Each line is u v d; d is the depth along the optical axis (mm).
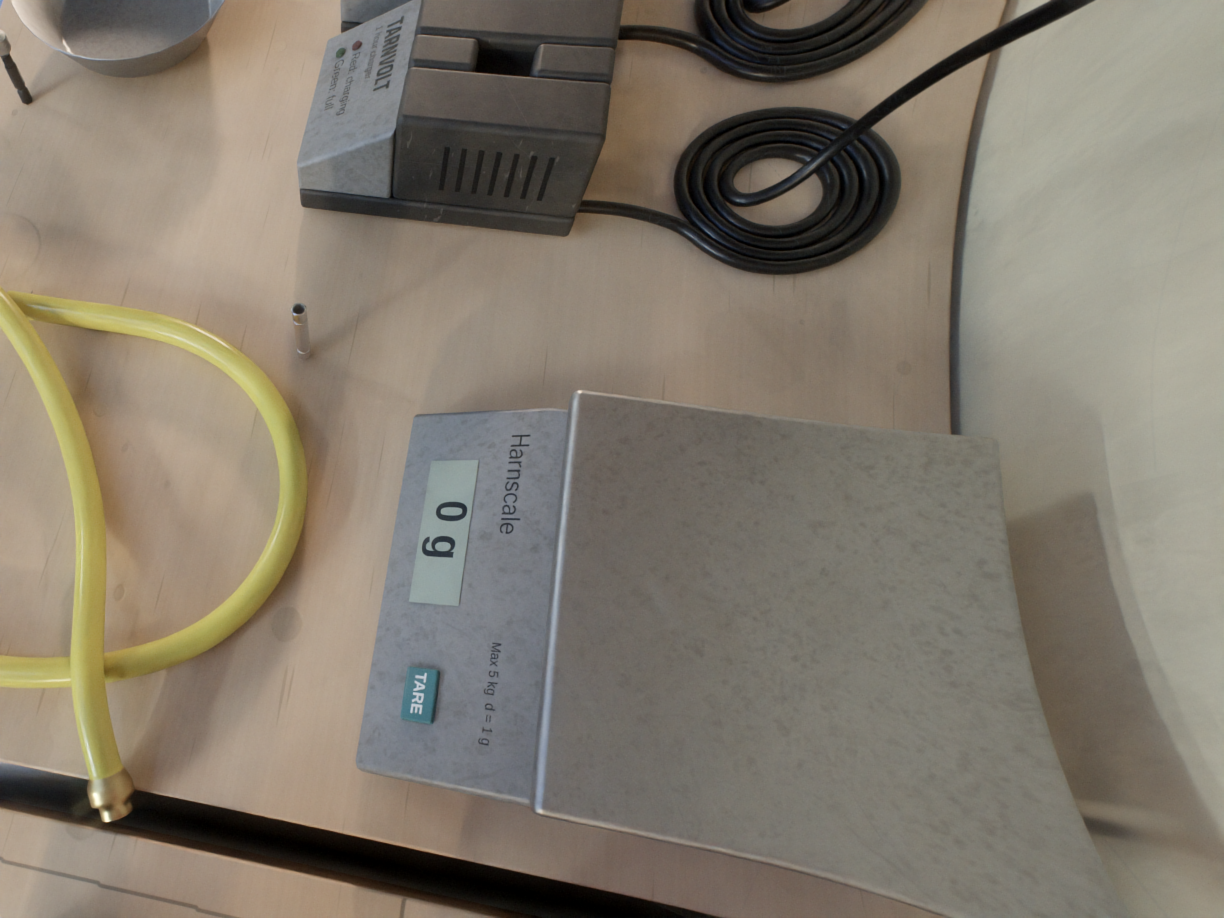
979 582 305
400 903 330
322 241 448
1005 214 409
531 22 395
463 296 430
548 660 305
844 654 298
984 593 304
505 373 413
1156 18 396
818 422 331
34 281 450
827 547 313
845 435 328
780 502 320
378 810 343
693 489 324
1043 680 333
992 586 305
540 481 344
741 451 328
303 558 384
